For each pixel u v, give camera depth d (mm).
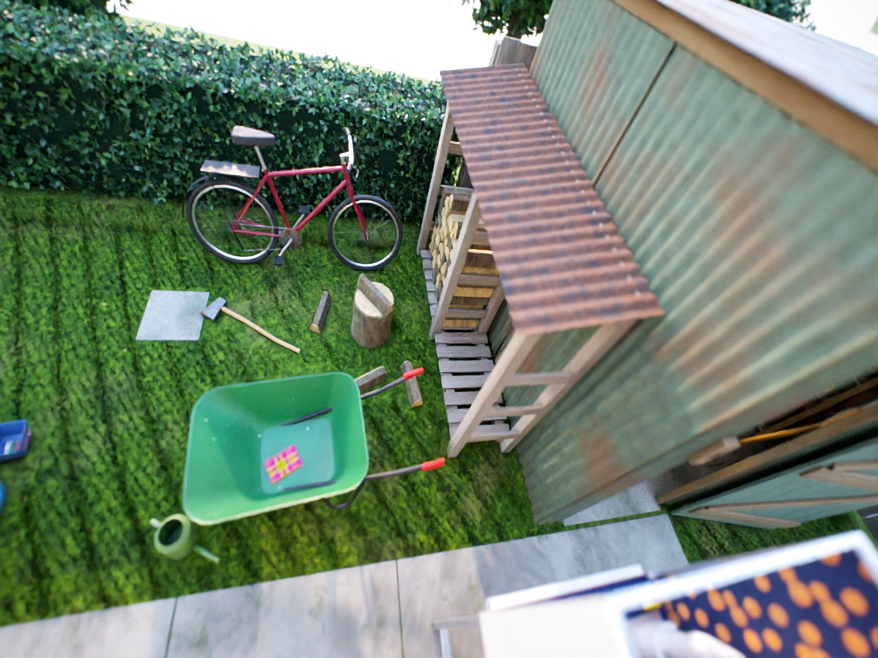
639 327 1609
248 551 2025
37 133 2670
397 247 3202
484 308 3312
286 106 2761
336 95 2835
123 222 2885
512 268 1557
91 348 2379
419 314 3199
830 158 998
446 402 2699
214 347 2596
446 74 2478
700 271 1345
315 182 3262
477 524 2389
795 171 1064
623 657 669
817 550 893
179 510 2047
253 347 2667
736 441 1396
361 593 2043
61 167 2819
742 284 1200
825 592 1012
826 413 2989
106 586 1814
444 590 2146
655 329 1534
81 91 2524
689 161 1391
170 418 2285
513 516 2472
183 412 2322
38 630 1680
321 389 2090
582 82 2008
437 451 2585
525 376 1803
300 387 2036
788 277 1079
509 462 2671
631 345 1669
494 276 2660
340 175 3260
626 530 2606
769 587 1142
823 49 1867
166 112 2680
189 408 2343
